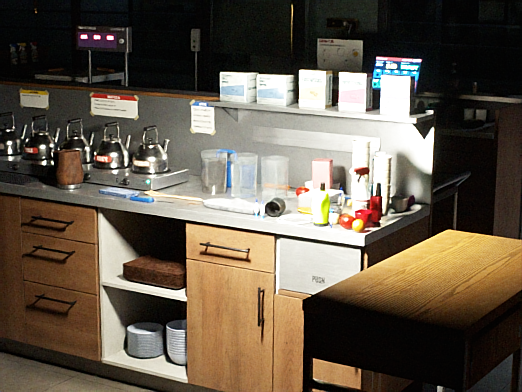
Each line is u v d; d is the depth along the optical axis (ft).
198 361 15.785
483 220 22.834
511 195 23.564
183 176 17.135
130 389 16.564
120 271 16.894
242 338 15.312
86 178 16.972
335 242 14.298
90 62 18.590
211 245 15.124
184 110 17.726
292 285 14.745
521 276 11.128
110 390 16.511
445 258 11.807
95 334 16.718
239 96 16.532
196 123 17.642
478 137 22.499
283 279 14.802
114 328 16.924
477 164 22.683
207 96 17.464
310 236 14.378
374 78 24.276
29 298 17.309
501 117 22.378
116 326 16.963
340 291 10.579
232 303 15.293
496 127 22.329
